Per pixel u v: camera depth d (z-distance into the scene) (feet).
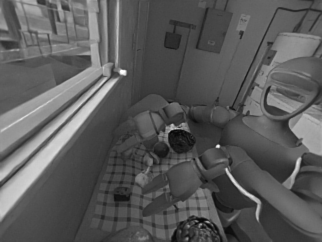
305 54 6.210
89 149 1.666
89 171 1.765
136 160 1.844
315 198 0.850
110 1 1.922
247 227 4.253
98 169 2.143
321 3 6.878
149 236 1.123
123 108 3.671
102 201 1.360
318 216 0.756
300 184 0.956
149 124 1.484
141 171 1.719
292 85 1.108
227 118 1.645
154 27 7.131
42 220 0.996
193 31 7.302
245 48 7.824
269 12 7.089
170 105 1.515
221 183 1.711
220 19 6.777
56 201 1.127
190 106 9.397
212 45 7.308
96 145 1.901
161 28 7.167
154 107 3.173
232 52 7.890
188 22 7.100
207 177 1.102
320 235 0.700
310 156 1.157
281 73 1.092
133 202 1.403
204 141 7.412
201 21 7.108
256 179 0.899
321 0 6.901
